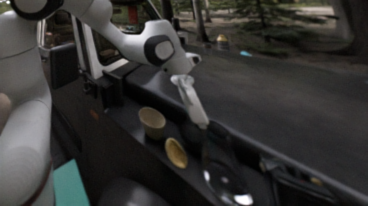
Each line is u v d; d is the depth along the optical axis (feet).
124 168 1.769
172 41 1.285
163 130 1.560
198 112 1.028
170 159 1.365
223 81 2.224
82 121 2.609
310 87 2.015
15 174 0.647
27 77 0.938
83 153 2.568
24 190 0.644
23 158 0.684
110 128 1.987
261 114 1.605
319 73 2.460
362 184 0.983
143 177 1.546
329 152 1.190
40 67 1.071
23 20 1.036
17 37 0.954
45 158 0.773
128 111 2.081
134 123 1.855
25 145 0.721
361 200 0.921
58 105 3.566
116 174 1.882
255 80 2.212
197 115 1.029
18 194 0.631
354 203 0.928
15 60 0.916
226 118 1.578
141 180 1.566
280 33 11.291
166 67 1.320
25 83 0.926
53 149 3.366
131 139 1.685
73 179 1.439
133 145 1.660
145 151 1.529
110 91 2.256
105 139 2.073
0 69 0.901
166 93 2.056
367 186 0.972
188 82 1.213
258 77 2.297
